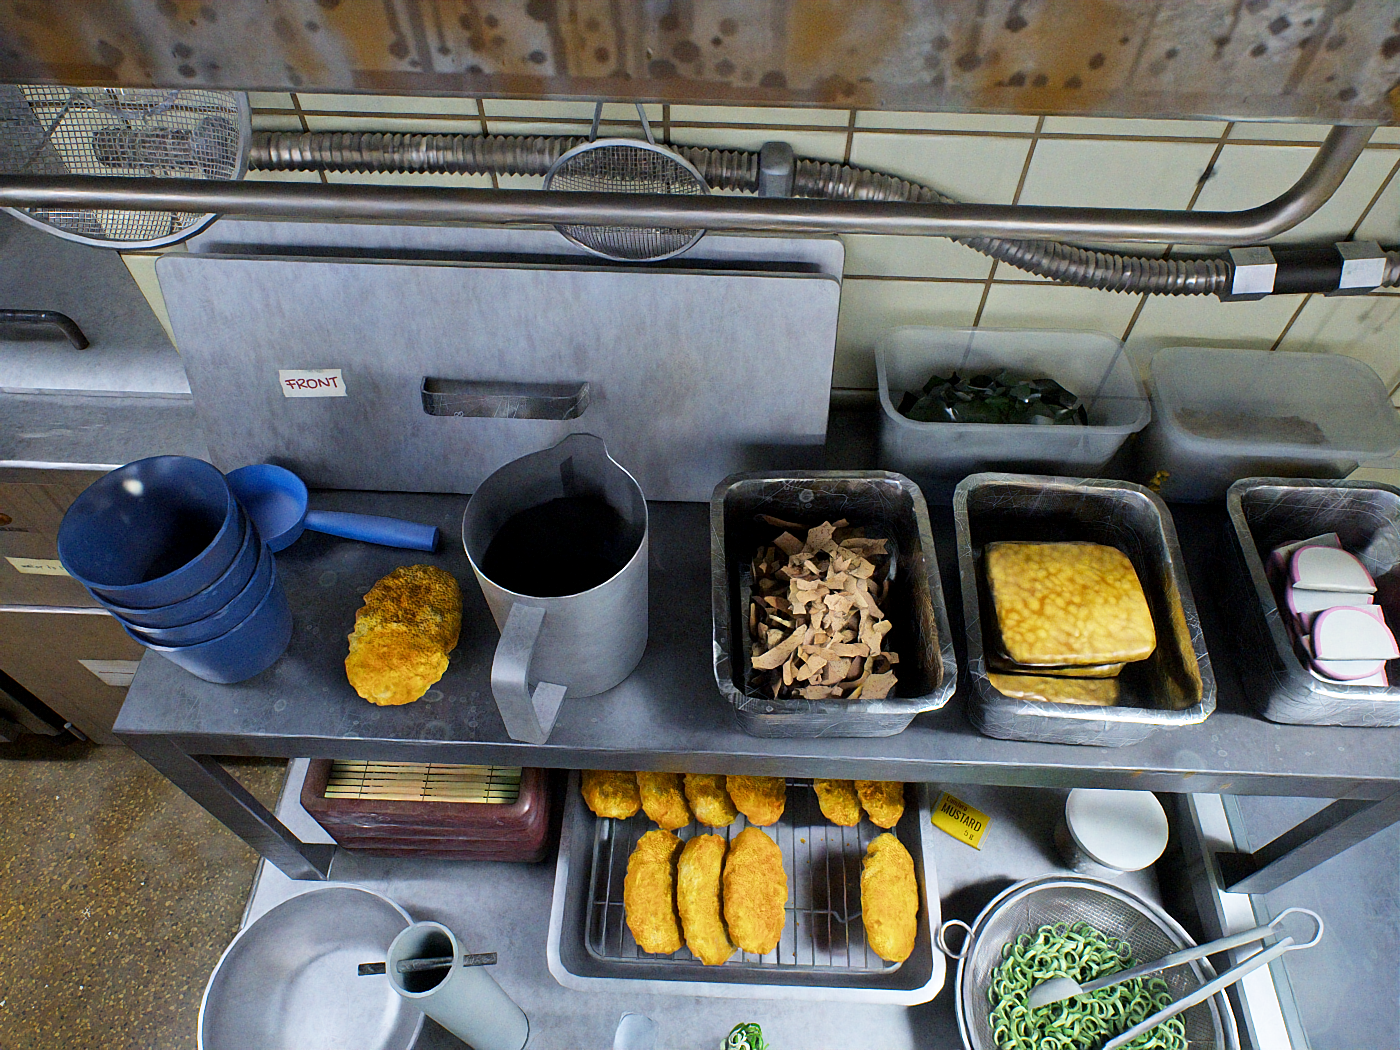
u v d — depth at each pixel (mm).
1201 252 572
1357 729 543
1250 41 173
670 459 611
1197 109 184
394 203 228
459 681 554
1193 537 620
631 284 550
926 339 604
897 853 717
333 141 514
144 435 856
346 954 742
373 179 552
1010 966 709
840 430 670
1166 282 554
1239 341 629
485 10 173
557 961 684
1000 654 526
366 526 594
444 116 520
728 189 549
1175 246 570
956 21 172
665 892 699
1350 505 572
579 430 602
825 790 734
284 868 750
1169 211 227
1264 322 615
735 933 676
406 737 534
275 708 543
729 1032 718
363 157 514
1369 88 179
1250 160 522
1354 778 527
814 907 767
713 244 568
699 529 619
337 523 594
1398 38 171
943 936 759
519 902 770
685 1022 721
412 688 533
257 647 529
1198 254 573
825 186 518
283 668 558
